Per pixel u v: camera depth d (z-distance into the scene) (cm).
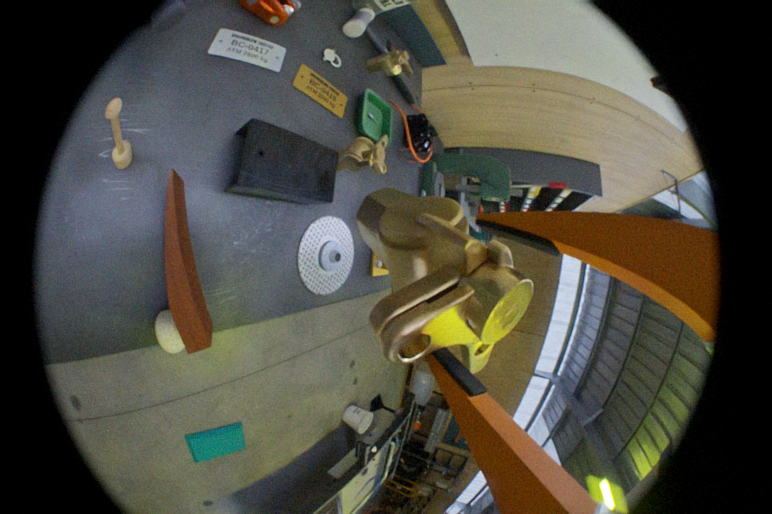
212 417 88.1
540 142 76.8
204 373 86.7
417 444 473.3
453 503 425.0
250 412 113.4
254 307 24.1
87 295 5.8
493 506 295.2
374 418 286.7
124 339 9.8
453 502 426.1
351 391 219.3
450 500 432.3
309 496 173.2
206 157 15.3
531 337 336.4
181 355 75.2
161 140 10.2
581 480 105.3
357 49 26.9
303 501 163.5
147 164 9.9
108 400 28.6
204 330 14.1
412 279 7.6
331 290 35.7
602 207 117.3
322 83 24.0
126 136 6.4
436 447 451.5
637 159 35.8
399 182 49.1
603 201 105.2
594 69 14.9
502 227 6.3
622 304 173.2
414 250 6.8
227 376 99.8
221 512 69.2
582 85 26.4
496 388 376.0
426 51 41.1
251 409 114.3
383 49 29.4
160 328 11.8
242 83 14.9
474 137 96.1
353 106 31.1
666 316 71.5
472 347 6.8
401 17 27.7
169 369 68.1
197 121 12.8
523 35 20.3
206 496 64.7
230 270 20.7
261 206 22.7
